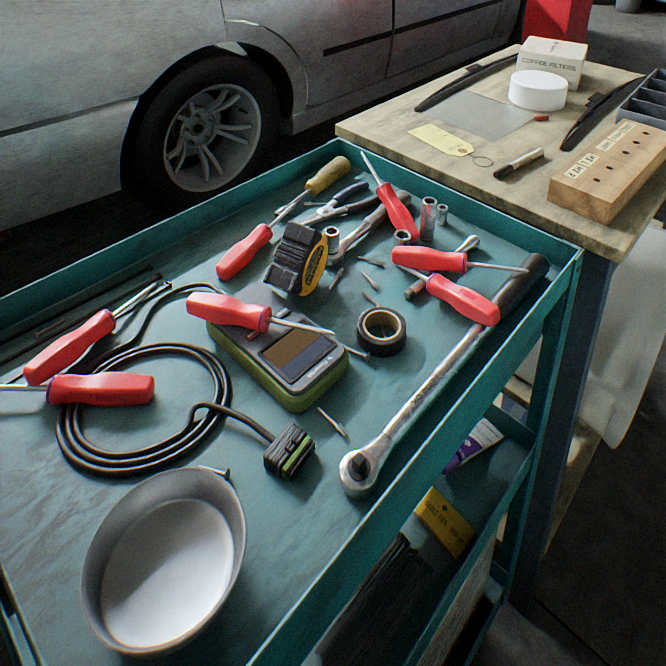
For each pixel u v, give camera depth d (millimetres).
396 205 783
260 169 2264
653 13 5667
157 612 368
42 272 1825
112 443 486
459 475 802
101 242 1978
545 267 687
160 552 400
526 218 783
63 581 392
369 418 517
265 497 449
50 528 423
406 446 493
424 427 510
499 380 630
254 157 2232
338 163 904
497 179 851
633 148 883
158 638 355
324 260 680
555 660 965
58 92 1567
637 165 831
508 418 852
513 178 856
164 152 1908
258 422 509
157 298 649
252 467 471
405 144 950
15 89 1488
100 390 510
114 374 526
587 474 1268
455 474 803
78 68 1595
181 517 421
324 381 532
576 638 999
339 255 707
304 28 2218
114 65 1669
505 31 3714
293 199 852
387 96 3294
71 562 403
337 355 552
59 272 629
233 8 1955
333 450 487
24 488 449
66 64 1570
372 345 578
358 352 581
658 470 1282
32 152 1554
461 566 662
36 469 463
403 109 1089
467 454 812
